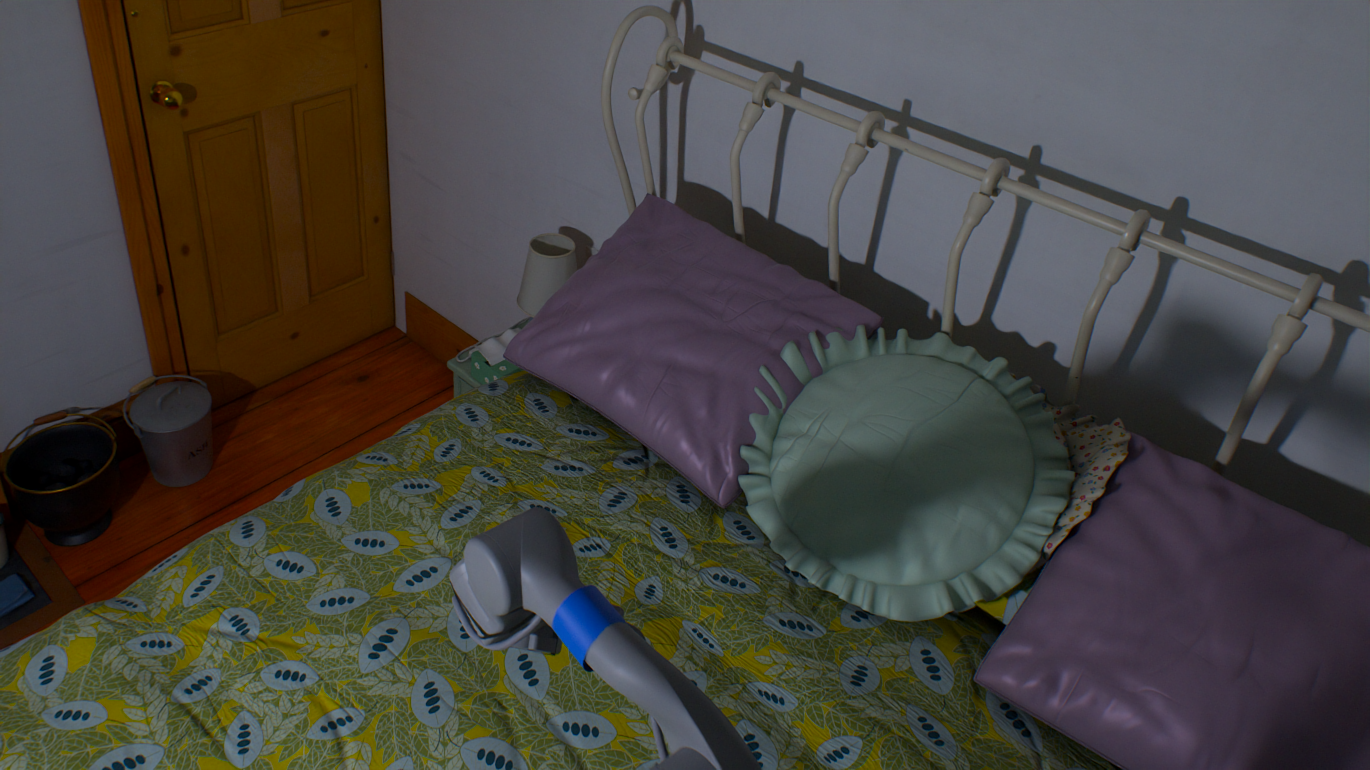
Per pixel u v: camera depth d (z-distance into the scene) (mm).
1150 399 1612
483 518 1559
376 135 2875
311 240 2871
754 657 1372
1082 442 1508
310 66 2629
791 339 1679
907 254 1834
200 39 2386
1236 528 1320
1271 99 1359
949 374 1572
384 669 1324
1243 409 1338
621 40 1834
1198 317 1519
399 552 1504
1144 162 1499
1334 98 1310
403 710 1280
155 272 2536
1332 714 1157
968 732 1302
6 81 2118
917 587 1429
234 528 1570
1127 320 1595
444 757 1228
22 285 2318
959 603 1414
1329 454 1457
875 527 1456
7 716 1269
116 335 2541
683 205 2182
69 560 2395
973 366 1608
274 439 2779
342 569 1476
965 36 1623
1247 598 1259
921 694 1345
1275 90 1353
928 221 1782
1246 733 1170
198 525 2508
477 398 1856
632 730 1266
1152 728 1205
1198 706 1194
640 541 1532
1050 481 1458
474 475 1658
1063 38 1520
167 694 1296
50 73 2175
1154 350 1582
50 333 2413
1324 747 1146
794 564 1485
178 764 1215
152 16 2282
